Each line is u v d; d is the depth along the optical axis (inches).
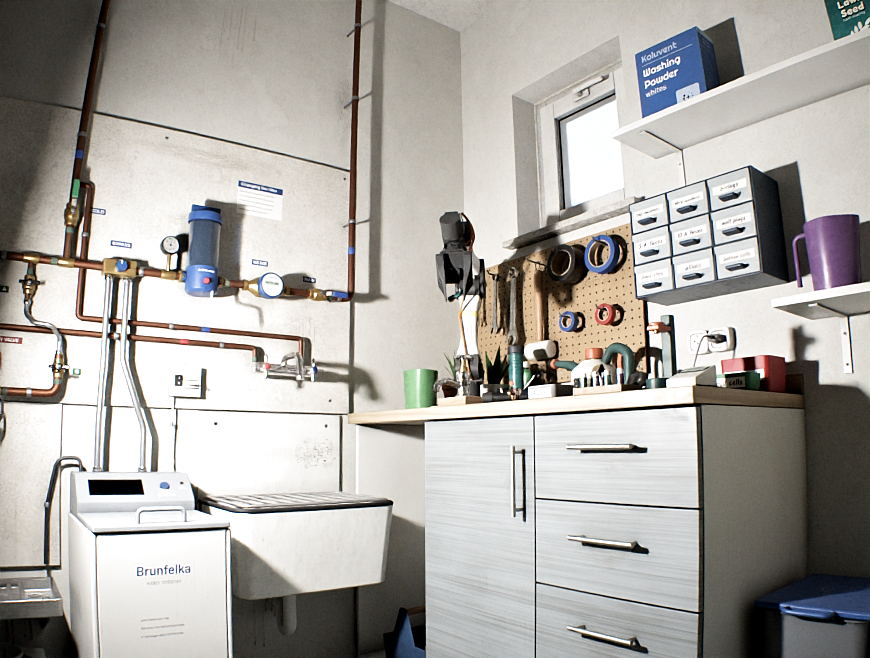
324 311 81.35
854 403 51.47
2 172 59.59
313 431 79.05
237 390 73.50
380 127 90.26
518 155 90.15
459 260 66.77
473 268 78.16
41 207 61.92
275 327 77.13
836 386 52.93
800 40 56.00
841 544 51.23
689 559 42.79
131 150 68.22
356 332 84.69
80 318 62.62
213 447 71.33
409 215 91.80
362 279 86.04
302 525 63.05
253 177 77.10
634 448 47.40
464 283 66.31
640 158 72.06
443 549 64.95
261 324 76.08
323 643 77.15
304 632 75.83
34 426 59.87
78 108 65.42
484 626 59.15
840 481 51.93
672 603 43.50
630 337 71.06
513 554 56.86
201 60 74.76
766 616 43.79
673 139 65.01
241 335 74.44
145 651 48.03
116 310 66.03
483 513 60.49
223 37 76.74
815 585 46.77
